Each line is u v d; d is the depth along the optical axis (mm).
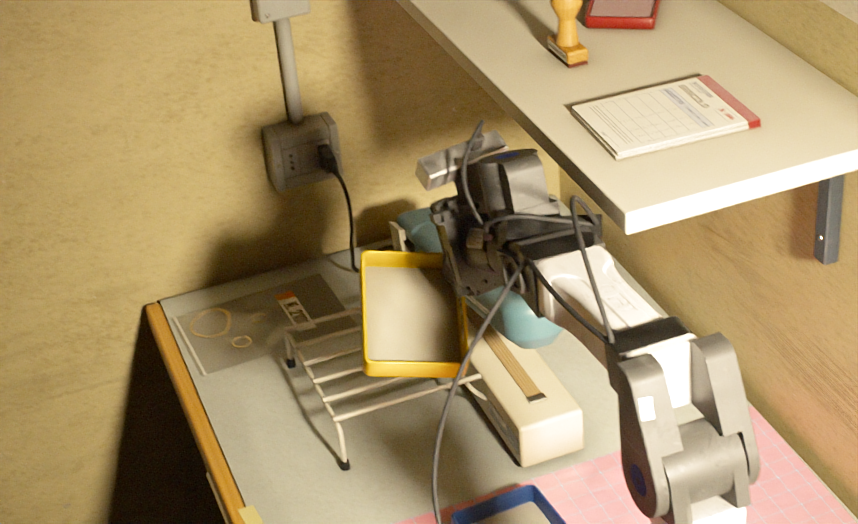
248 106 2009
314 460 1774
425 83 2091
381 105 2083
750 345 1792
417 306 1547
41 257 2007
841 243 1530
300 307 2045
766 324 1738
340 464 1754
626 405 1127
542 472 1724
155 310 2071
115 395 2159
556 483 1705
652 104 1423
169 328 2034
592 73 1507
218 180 2048
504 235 1344
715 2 1632
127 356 2134
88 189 1983
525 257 1285
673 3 1638
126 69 1919
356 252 2156
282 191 2094
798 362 1686
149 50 1918
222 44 1951
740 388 1132
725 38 1553
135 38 1903
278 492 1731
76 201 1985
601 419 1796
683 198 1291
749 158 1339
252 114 2017
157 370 2165
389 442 1792
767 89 1449
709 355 1127
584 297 1227
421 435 1798
